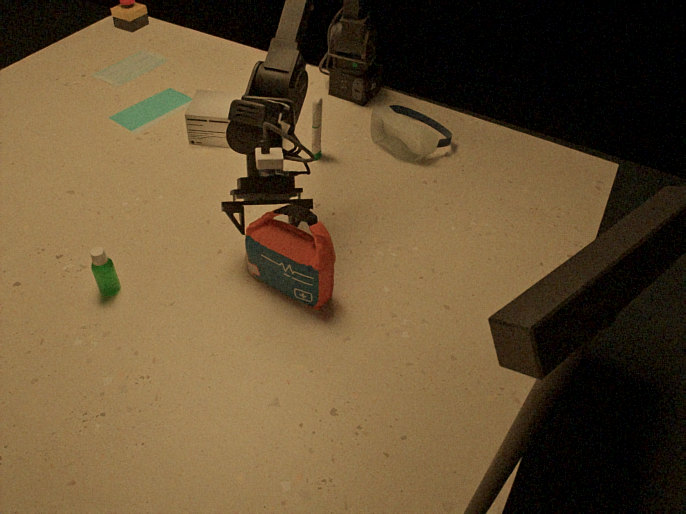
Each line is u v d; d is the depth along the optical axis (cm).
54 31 322.8
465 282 96.5
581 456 157.7
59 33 321.2
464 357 85.9
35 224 101.1
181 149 118.7
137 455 72.6
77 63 142.3
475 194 113.1
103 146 118.2
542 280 28.4
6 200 105.2
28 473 70.0
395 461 73.9
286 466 72.7
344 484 71.5
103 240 99.2
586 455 157.9
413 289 94.9
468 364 85.0
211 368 82.3
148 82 137.0
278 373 82.4
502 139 127.2
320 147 117.7
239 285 93.6
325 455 74.1
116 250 97.7
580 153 125.1
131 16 152.6
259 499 69.6
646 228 30.1
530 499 148.6
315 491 70.7
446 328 89.5
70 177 110.7
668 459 157.9
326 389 80.9
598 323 27.6
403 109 129.0
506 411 79.8
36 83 134.8
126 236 100.1
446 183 115.0
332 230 103.8
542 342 25.2
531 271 99.1
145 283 92.9
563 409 168.0
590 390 172.9
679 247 31.4
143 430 75.1
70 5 348.6
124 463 71.8
